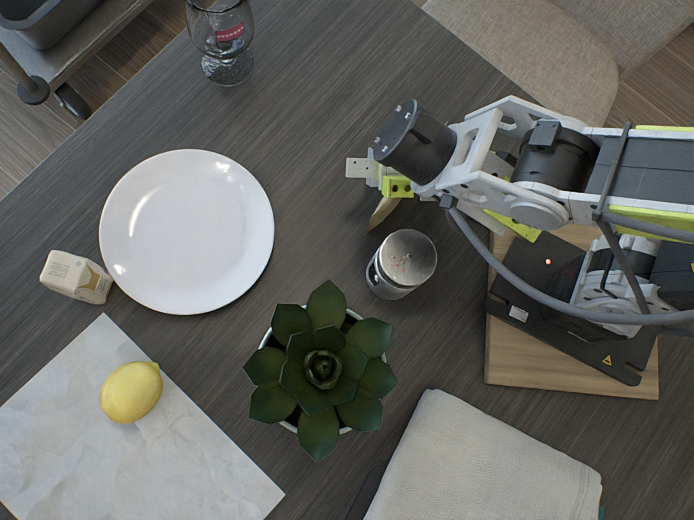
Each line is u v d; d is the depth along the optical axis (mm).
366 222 756
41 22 1258
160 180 728
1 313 683
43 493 648
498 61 1146
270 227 721
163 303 690
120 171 734
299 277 731
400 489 656
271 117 772
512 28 1166
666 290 518
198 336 702
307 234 744
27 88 1282
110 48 1563
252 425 688
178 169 731
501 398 727
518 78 1143
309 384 574
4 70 1517
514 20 1171
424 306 741
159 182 727
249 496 671
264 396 558
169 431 676
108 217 703
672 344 767
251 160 756
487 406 723
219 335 705
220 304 694
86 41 1370
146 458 667
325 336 570
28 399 666
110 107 750
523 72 1147
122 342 691
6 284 690
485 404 723
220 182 736
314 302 582
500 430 700
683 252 526
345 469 689
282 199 750
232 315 712
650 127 431
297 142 768
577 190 453
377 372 576
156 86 763
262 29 797
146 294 691
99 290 655
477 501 671
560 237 762
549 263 742
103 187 727
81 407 671
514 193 451
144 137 747
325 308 587
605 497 716
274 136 766
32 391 668
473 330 741
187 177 734
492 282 740
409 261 636
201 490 666
